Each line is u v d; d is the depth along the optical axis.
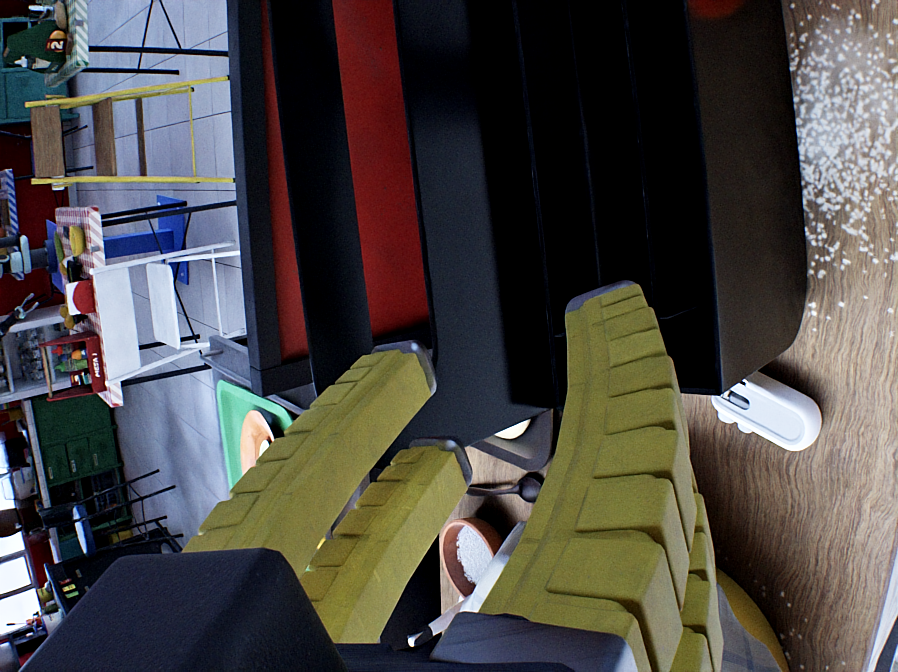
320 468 0.150
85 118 5.212
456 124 0.357
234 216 3.204
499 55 0.379
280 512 0.137
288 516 0.138
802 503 0.528
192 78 3.360
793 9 0.465
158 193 4.011
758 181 0.426
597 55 0.374
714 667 0.110
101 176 2.769
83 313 2.747
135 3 3.913
